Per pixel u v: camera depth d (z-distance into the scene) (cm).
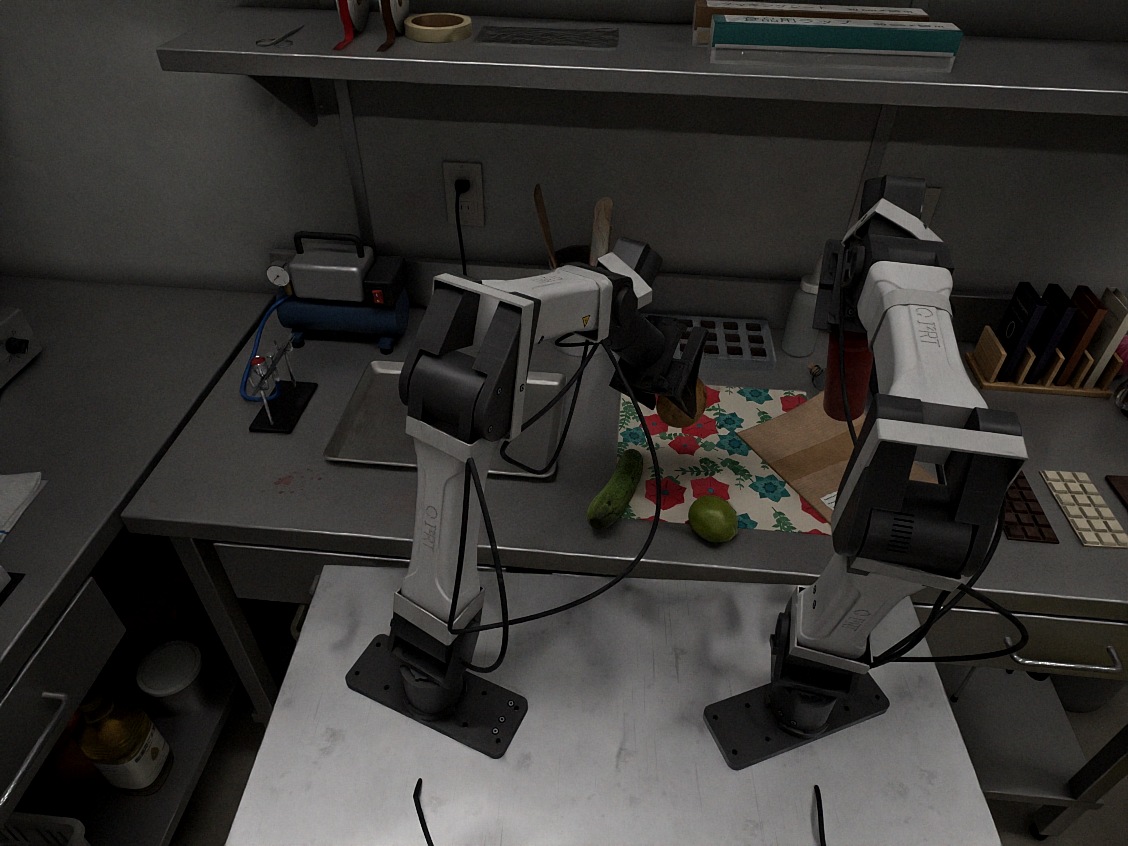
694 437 121.7
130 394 128.1
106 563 157.6
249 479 113.1
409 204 140.0
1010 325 129.9
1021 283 127.6
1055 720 154.4
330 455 116.1
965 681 153.3
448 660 74.2
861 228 73.3
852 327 83.5
